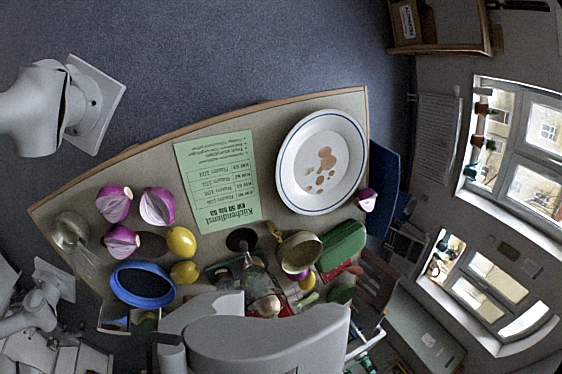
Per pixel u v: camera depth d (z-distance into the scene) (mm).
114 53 618
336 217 539
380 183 569
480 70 726
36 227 688
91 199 274
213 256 437
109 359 1351
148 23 623
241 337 67
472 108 909
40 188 649
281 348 60
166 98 836
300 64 1009
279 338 68
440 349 1322
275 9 812
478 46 509
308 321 85
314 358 66
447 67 976
